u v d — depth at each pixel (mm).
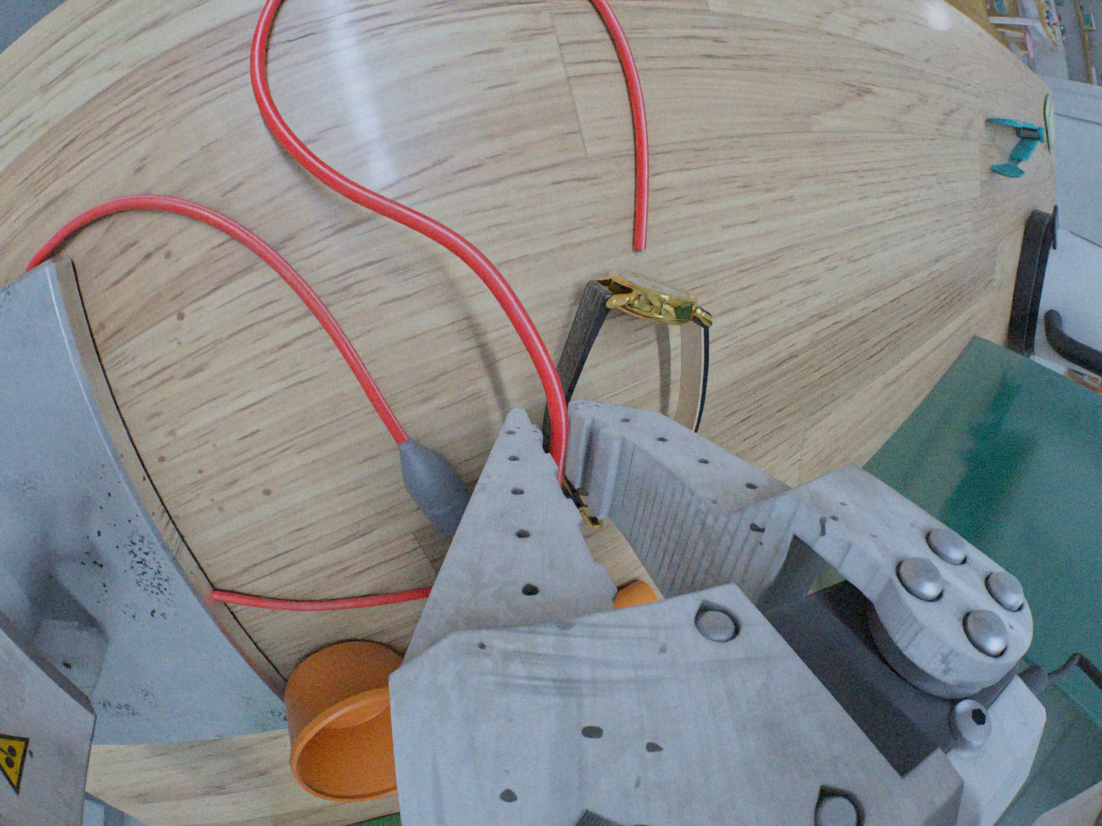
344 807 192
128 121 58
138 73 53
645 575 185
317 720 99
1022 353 319
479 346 116
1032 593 125
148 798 134
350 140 83
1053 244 242
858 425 214
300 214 86
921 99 143
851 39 116
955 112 158
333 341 97
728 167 122
